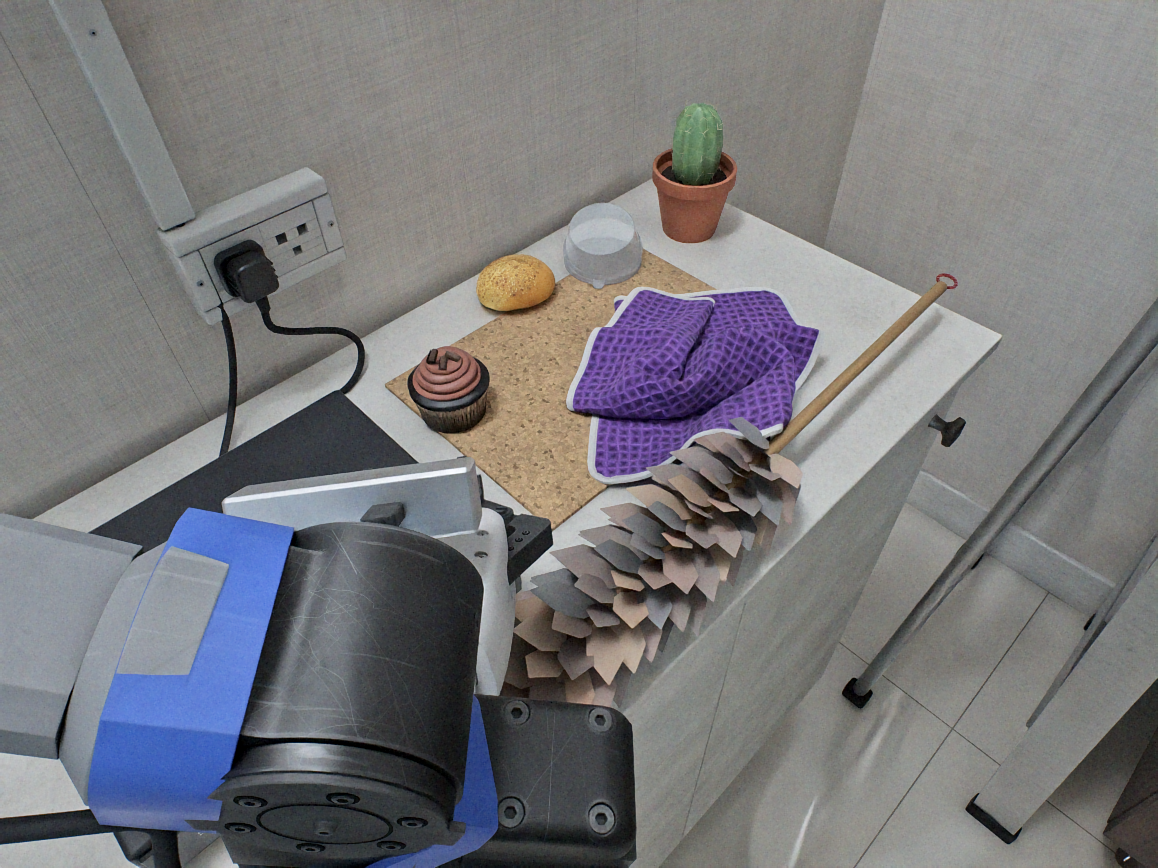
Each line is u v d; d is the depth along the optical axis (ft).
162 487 1.996
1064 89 3.283
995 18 3.330
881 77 3.825
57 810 1.470
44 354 1.792
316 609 0.539
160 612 0.482
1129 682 2.783
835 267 2.591
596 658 1.459
